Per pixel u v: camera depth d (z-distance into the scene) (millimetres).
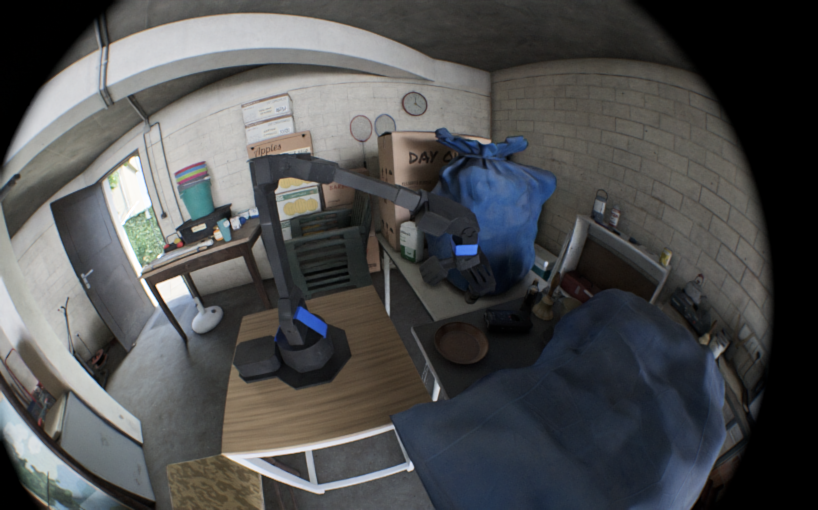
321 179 274
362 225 1205
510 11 357
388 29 826
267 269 2372
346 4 495
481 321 632
